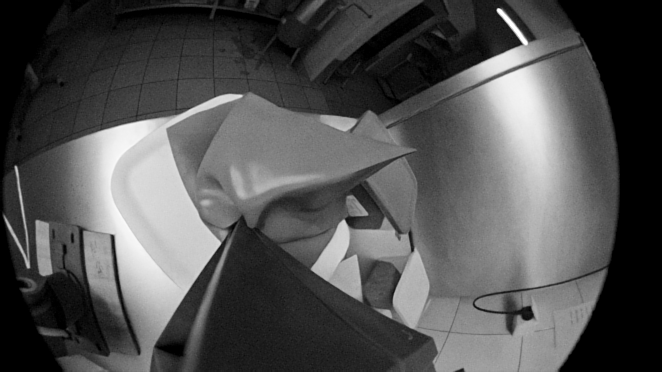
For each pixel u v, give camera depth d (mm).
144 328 103
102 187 116
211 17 1075
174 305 145
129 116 672
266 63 1449
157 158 91
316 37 1519
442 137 387
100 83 472
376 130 270
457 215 386
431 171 436
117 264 111
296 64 1701
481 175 315
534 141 167
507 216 258
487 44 1314
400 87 3017
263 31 1536
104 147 122
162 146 94
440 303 424
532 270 167
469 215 356
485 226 315
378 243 401
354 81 2396
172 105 881
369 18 1000
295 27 1089
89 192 100
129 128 150
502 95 212
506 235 259
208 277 58
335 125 403
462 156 352
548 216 143
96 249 90
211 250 102
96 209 106
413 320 274
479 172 319
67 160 71
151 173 87
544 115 121
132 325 93
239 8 1126
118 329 71
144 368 68
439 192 426
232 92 1181
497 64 190
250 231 69
